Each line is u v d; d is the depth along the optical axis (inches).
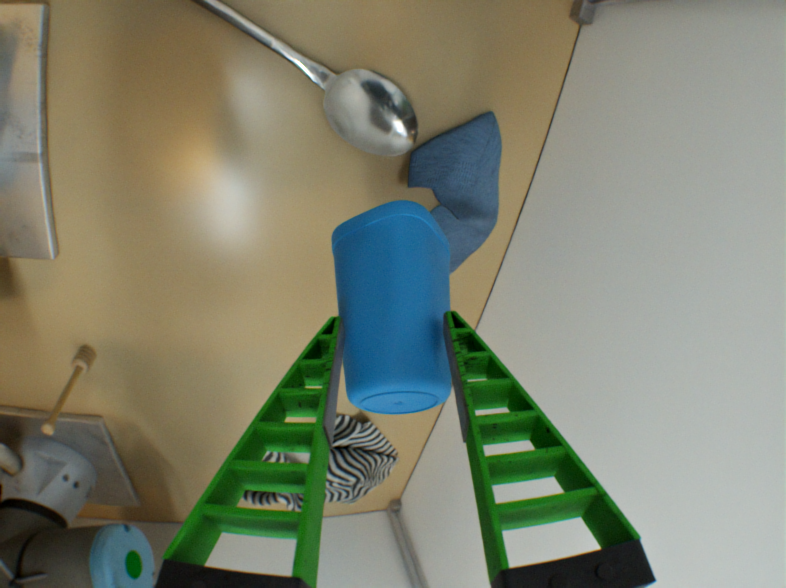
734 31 6.09
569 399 11.71
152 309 11.96
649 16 8.44
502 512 3.34
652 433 8.55
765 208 6.05
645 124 9.17
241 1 8.09
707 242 7.52
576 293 11.87
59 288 10.19
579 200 11.86
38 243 8.82
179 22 7.80
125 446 14.70
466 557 16.09
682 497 7.27
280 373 15.34
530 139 13.28
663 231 8.78
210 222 11.22
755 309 6.28
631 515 8.59
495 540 3.03
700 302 7.67
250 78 9.38
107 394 12.98
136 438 14.67
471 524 16.14
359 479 17.97
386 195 12.78
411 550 21.65
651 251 9.16
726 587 5.45
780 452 5.26
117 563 9.10
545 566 2.73
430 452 20.91
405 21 9.80
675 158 8.32
